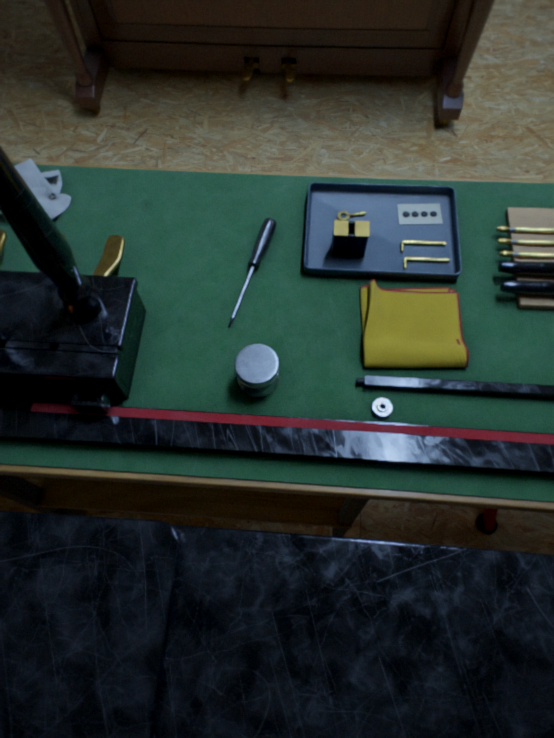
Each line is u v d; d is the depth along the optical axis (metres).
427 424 0.787
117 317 0.771
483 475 0.754
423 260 0.903
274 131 2.135
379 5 1.933
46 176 0.976
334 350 0.843
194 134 2.138
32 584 0.690
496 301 0.873
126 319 0.771
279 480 0.757
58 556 0.704
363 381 0.807
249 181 0.996
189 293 0.895
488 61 2.269
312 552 0.724
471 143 2.078
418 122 2.134
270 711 0.649
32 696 0.639
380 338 0.832
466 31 1.793
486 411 0.794
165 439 0.765
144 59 2.181
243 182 0.995
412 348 0.817
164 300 0.890
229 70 2.193
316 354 0.840
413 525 1.480
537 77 2.219
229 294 0.892
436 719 0.642
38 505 1.232
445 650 0.672
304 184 0.990
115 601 0.678
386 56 2.093
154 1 1.980
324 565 0.716
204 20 2.026
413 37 2.028
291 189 0.985
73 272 0.689
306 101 2.201
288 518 1.203
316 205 0.964
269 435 0.764
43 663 0.652
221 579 0.712
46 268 0.656
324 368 0.830
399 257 0.911
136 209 0.974
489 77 2.228
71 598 0.681
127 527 0.716
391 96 2.200
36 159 2.099
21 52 2.365
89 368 0.737
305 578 0.710
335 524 1.195
